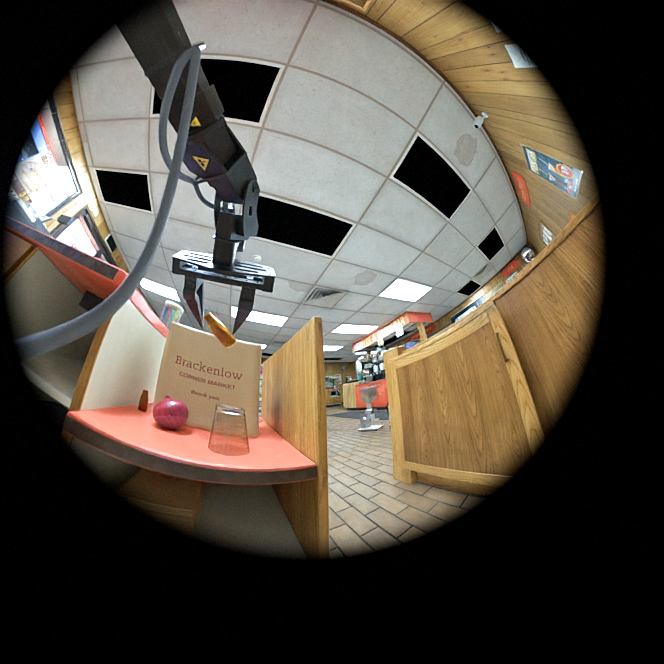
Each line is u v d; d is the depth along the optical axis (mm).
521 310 322
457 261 2403
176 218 1749
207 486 164
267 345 5243
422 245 2131
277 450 203
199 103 89
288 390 374
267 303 3147
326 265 2403
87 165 865
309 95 952
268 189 1599
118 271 228
